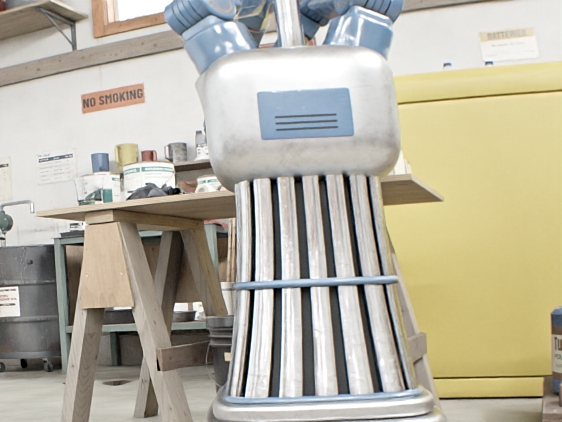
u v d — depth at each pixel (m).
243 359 1.482
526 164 2.540
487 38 3.883
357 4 1.530
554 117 2.484
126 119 5.011
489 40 3.879
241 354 1.480
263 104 1.424
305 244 1.481
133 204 2.179
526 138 2.533
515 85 2.535
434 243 2.698
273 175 1.464
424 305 2.724
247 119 1.434
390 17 1.544
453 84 2.631
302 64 1.412
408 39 4.102
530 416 2.225
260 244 1.481
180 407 2.234
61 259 4.601
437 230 2.691
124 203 2.192
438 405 2.276
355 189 1.450
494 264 2.609
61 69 5.181
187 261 2.705
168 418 2.206
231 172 1.484
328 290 1.466
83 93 5.150
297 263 1.460
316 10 1.795
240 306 1.508
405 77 2.717
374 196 1.458
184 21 1.612
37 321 4.795
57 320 4.859
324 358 1.426
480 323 2.640
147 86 4.921
